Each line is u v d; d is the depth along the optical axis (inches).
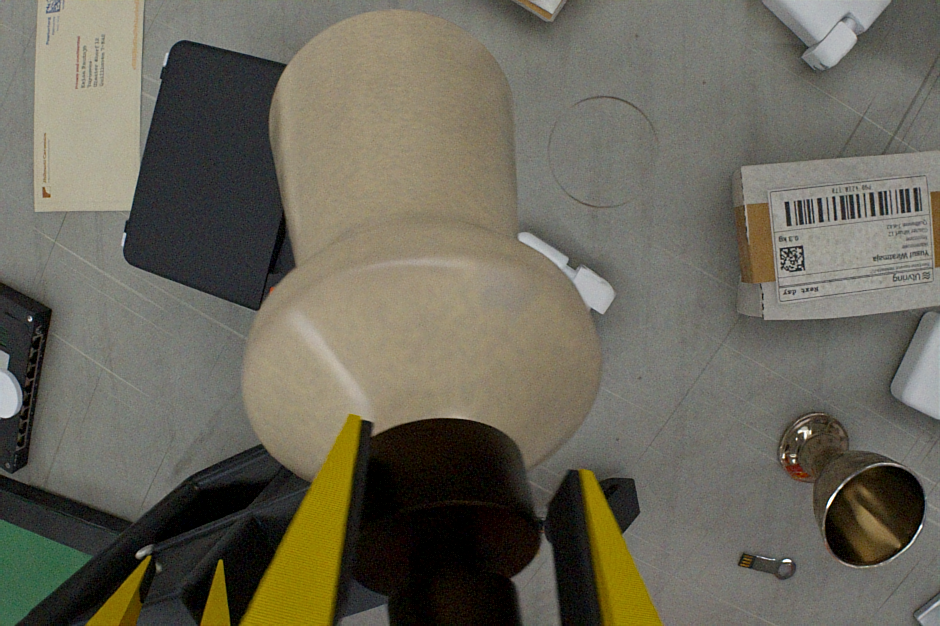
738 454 19.24
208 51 14.88
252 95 14.91
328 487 3.53
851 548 15.28
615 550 3.77
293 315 4.41
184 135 15.30
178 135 15.32
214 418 21.36
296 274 4.56
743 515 19.54
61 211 20.94
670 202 18.32
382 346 4.31
